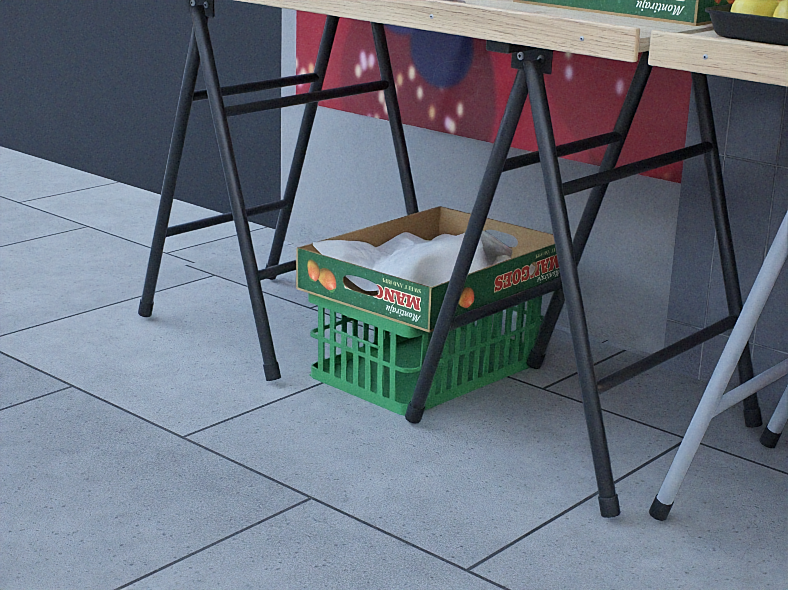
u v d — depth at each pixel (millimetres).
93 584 1793
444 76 2842
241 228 2395
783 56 1577
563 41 1775
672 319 2547
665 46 1676
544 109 1907
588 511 2031
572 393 2456
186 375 2477
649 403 2424
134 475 2093
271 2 2119
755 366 2452
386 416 2333
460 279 2147
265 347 2424
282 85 2673
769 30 1688
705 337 2199
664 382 2519
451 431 2284
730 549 1936
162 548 1887
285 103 2483
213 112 2370
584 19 1866
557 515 2015
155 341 2632
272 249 2952
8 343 2597
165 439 2218
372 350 2606
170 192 2594
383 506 2024
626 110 2275
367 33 2959
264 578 1821
